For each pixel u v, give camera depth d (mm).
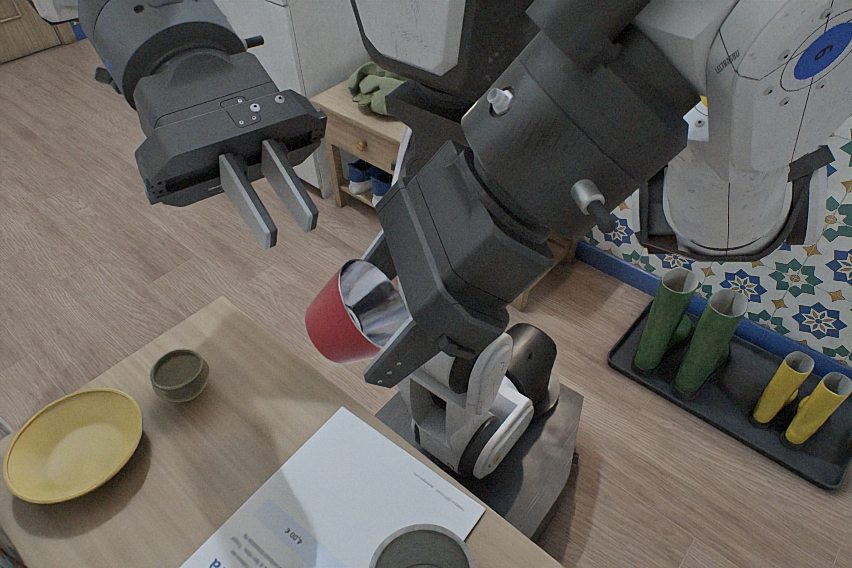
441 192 314
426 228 314
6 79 3114
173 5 374
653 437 1563
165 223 2246
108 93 2990
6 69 3198
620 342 1767
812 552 1353
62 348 1824
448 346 292
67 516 628
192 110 366
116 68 380
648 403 1636
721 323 1399
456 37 537
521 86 263
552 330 1829
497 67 560
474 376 922
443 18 523
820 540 1372
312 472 654
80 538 612
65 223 2258
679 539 1377
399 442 679
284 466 660
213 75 382
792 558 1345
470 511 618
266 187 2396
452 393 1013
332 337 335
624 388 1673
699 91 258
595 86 244
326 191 2317
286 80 2014
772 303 1659
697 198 370
